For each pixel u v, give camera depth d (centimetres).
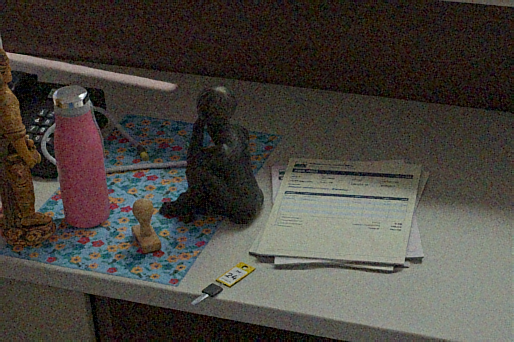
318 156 217.3
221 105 191.3
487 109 228.3
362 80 234.3
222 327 247.5
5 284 201.4
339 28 230.8
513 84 224.1
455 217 199.1
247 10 235.6
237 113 232.0
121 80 246.0
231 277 188.3
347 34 230.8
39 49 256.8
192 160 196.1
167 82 244.2
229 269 190.6
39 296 200.0
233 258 193.0
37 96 228.1
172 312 222.9
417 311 179.4
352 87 235.8
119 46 249.6
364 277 187.0
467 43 223.4
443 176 209.6
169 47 245.7
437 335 174.6
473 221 197.9
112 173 216.2
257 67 240.9
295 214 200.2
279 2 232.5
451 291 182.9
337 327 179.3
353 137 222.2
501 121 224.1
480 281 184.6
